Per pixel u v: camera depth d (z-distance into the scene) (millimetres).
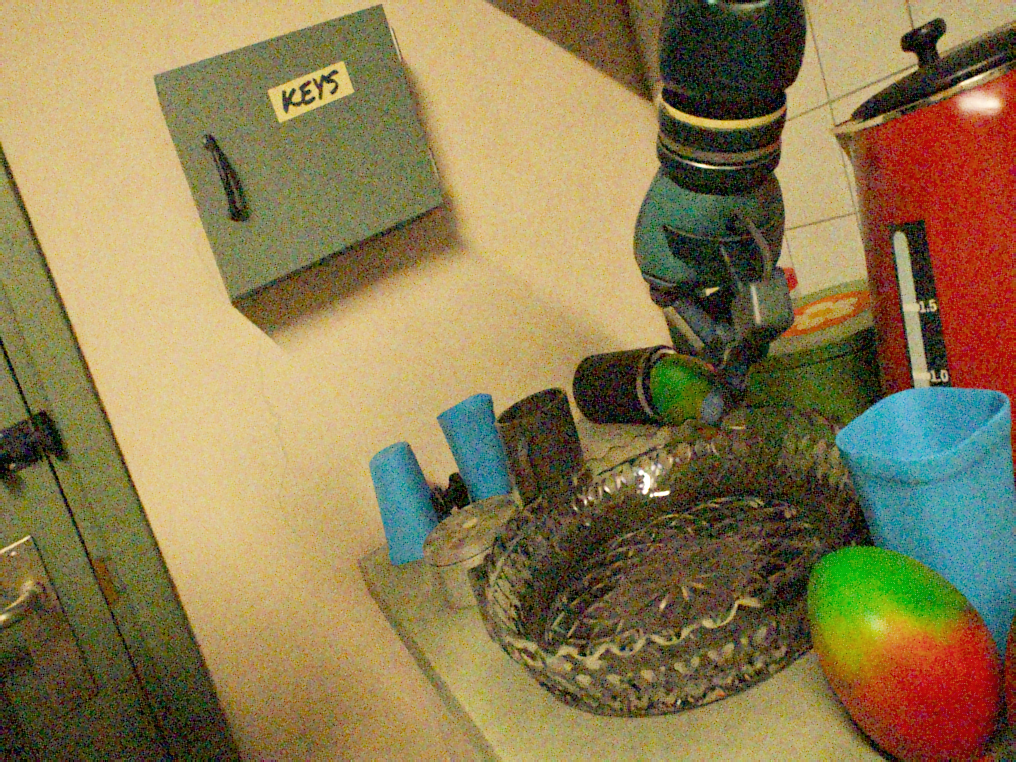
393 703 864
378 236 826
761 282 280
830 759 311
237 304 791
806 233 845
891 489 310
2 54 700
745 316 285
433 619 605
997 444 297
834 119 761
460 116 903
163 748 761
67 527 725
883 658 257
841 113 751
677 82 300
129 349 746
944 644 255
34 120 711
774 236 341
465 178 905
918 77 368
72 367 714
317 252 749
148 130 754
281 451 810
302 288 821
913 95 361
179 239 766
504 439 687
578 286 974
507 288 929
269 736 803
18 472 708
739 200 319
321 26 751
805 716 339
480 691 477
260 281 725
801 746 324
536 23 948
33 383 710
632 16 991
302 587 819
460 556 589
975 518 295
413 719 874
